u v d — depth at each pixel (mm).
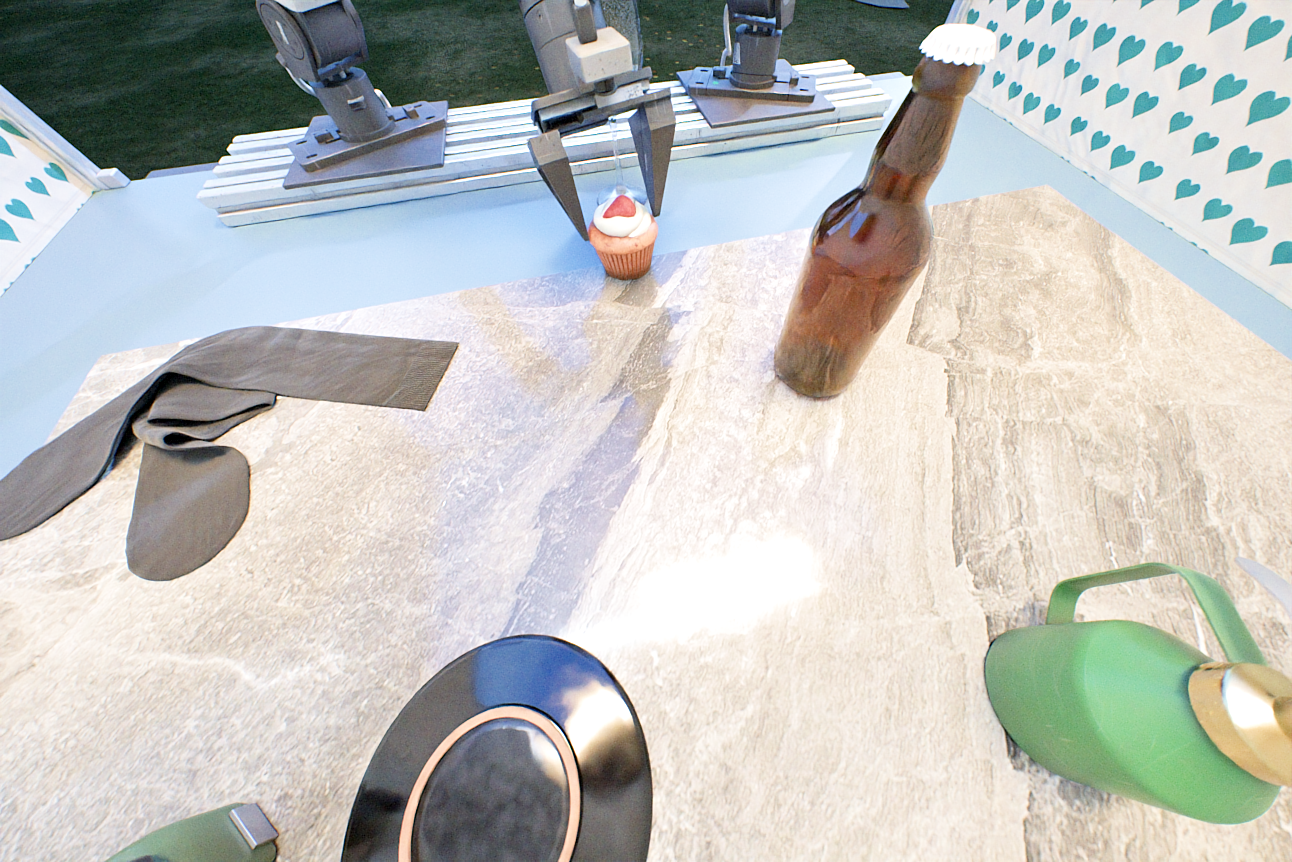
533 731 224
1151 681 173
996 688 235
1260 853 207
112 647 263
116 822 219
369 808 214
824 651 256
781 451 331
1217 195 442
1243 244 432
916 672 250
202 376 356
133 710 245
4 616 274
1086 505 304
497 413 355
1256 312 410
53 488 319
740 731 236
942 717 238
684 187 545
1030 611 267
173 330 417
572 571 284
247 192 484
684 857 209
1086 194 524
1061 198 515
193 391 353
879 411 350
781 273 447
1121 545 288
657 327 406
